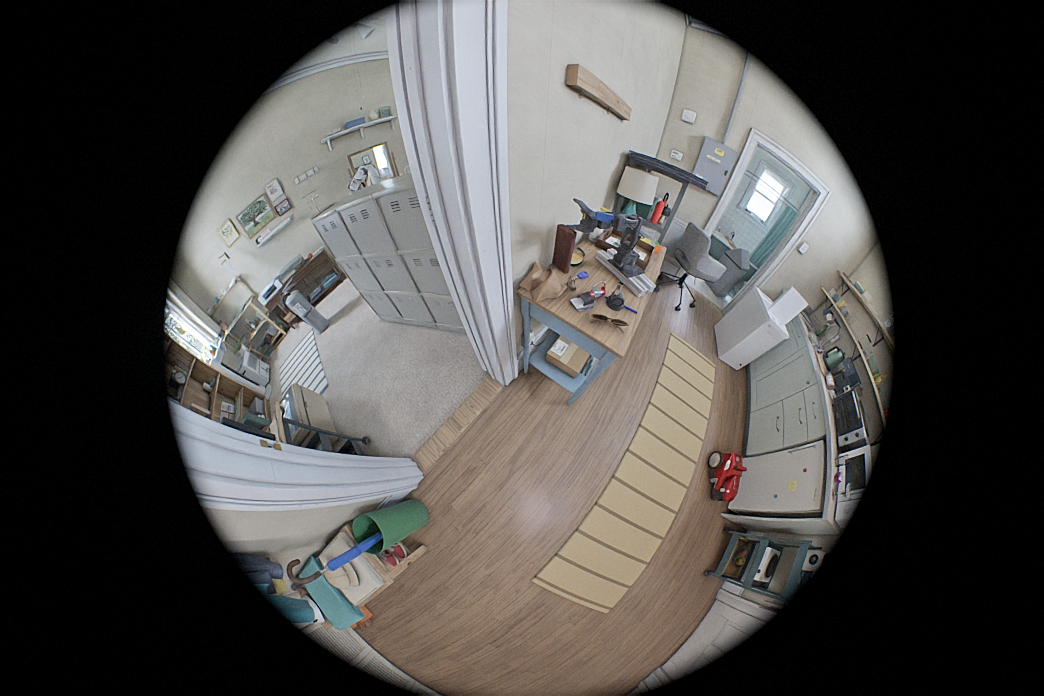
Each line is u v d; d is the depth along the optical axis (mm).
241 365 658
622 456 1065
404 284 1138
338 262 969
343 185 1372
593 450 1095
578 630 351
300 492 206
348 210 625
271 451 179
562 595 546
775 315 849
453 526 802
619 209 1060
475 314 706
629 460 1040
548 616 448
